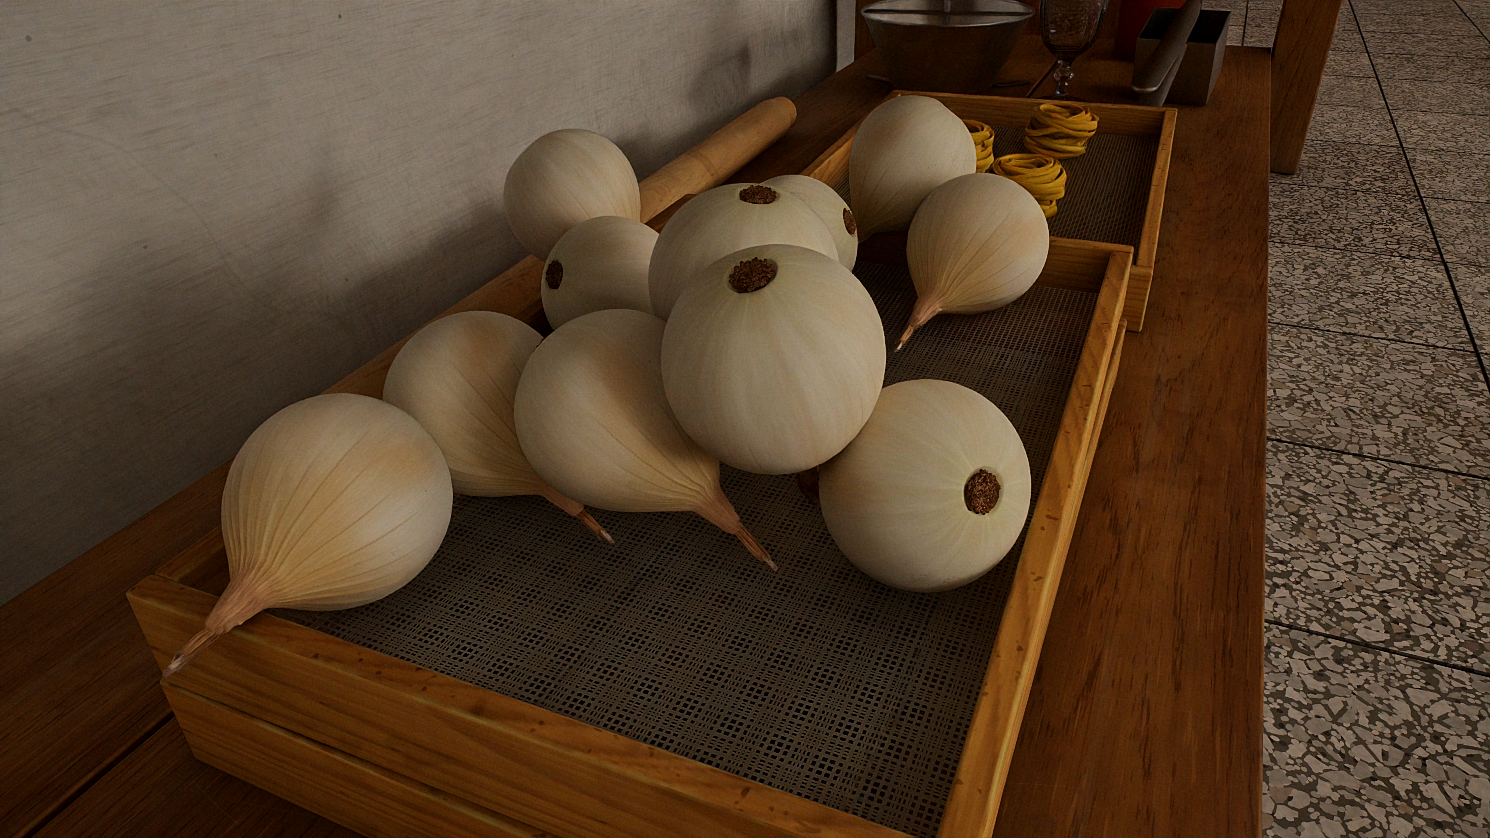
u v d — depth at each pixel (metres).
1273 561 0.736
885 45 1.215
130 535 0.524
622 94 1.128
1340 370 0.976
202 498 0.552
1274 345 1.024
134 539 0.521
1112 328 0.500
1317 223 1.310
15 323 0.580
